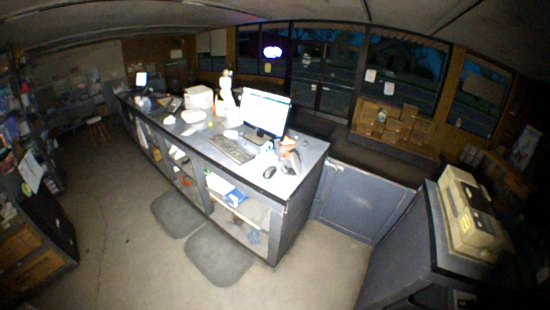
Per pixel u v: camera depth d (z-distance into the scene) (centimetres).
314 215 164.3
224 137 128.3
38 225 56.1
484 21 75.1
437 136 287.5
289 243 141.2
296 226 135.6
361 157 299.8
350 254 142.1
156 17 268.4
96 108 405.4
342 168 125.9
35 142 106.5
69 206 140.6
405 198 102.1
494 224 34.3
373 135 331.5
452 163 252.7
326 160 132.0
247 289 113.9
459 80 218.4
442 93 249.6
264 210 132.4
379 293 77.2
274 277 124.8
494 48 110.6
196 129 142.8
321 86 425.9
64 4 68.3
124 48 432.9
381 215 120.5
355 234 143.3
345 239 157.8
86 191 172.2
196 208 185.4
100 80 400.6
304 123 424.9
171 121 151.0
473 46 154.8
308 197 131.0
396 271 74.8
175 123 153.8
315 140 135.2
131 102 229.0
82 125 383.9
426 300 68.9
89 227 128.0
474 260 37.3
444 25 133.5
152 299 90.6
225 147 116.3
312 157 113.6
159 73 575.6
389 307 77.0
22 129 90.5
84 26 166.7
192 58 673.7
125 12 185.1
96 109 397.0
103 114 427.8
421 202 87.1
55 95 279.4
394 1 145.2
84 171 207.4
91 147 276.0
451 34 162.4
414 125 299.2
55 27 108.0
